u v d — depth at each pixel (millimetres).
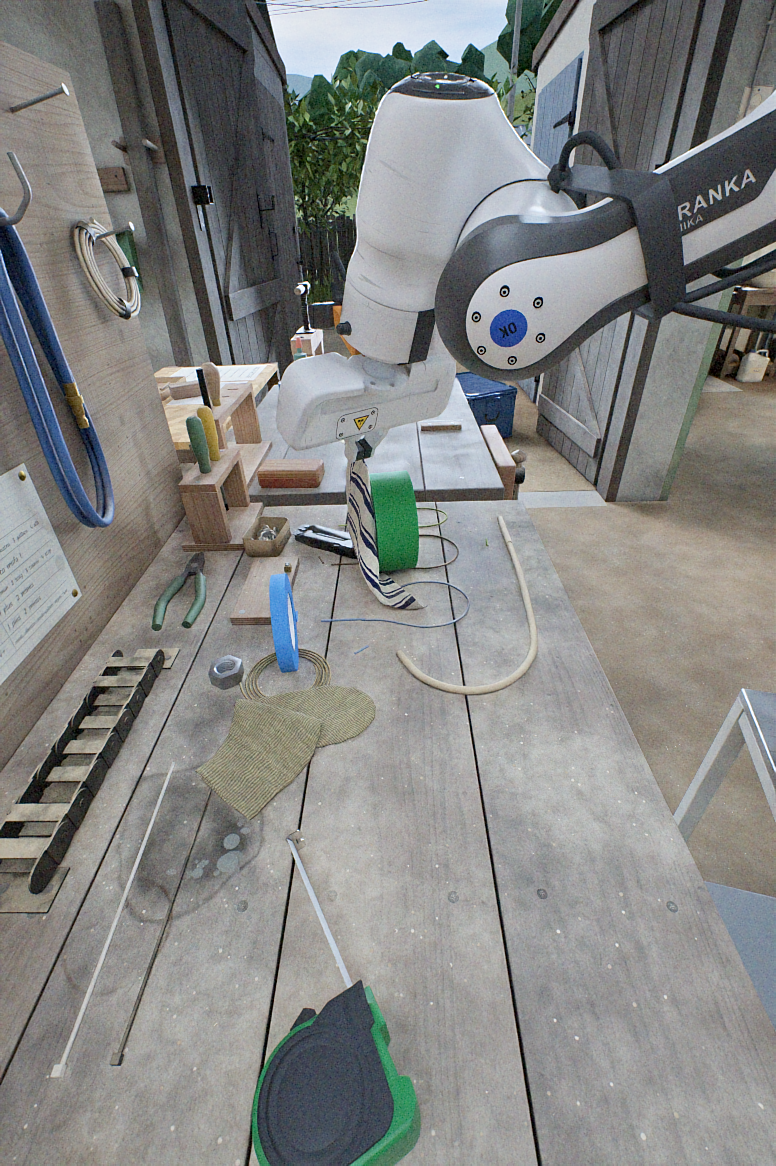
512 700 479
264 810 397
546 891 341
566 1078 267
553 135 3497
